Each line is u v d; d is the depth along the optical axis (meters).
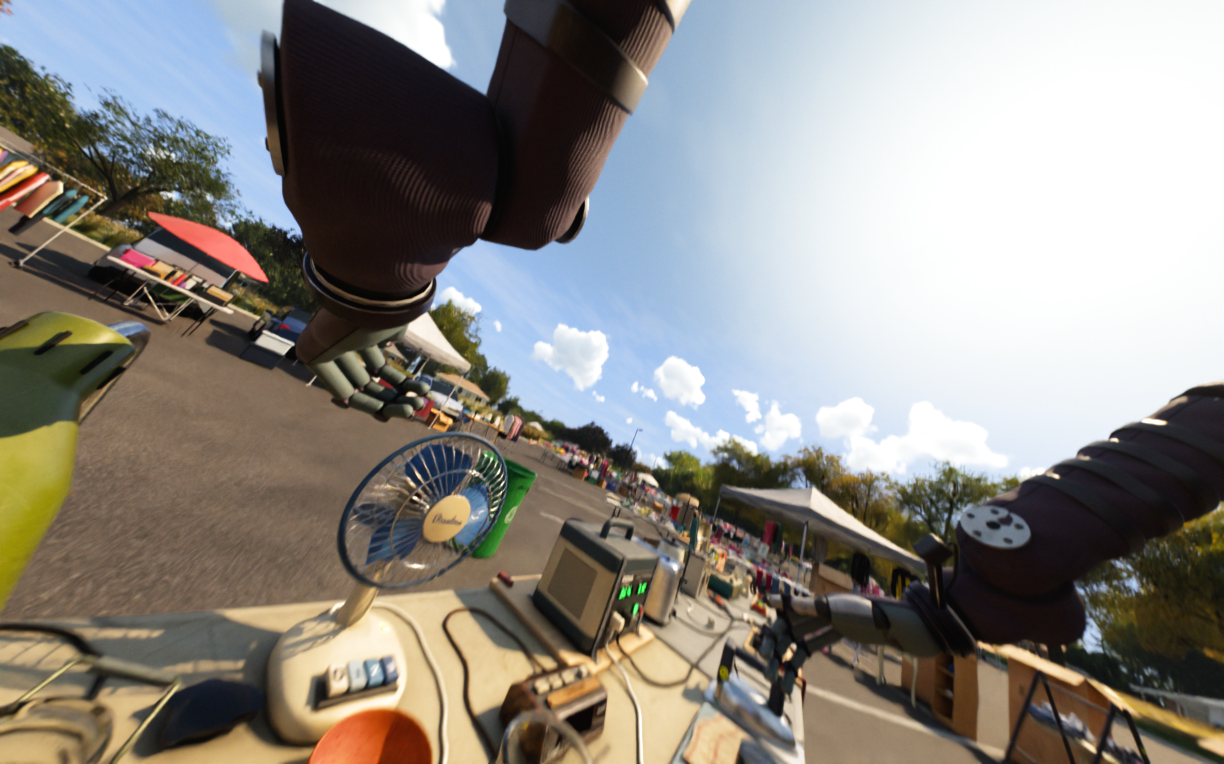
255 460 2.326
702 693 0.728
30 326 0.147
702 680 0.786
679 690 0.700
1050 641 0.268
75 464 1.400
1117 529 0.239
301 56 0.083
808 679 3.078
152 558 1.164
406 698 0.403
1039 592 0.258
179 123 17.329
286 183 0.110
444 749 0.359
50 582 0.900
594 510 7.827
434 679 0.451
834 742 2.122
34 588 0.861
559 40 0.106
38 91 33.866
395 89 0.099
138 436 1.872
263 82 0.087
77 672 0.265
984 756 2.957
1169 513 0.231
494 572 2.406
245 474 2.074
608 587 0.696
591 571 0.726
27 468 0.126
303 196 0.101
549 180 0.141
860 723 2.585
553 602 0.728
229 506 1.686
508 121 0.137
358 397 0.259
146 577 1.082
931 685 4.003
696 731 0.550
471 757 0.369
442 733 0.376
